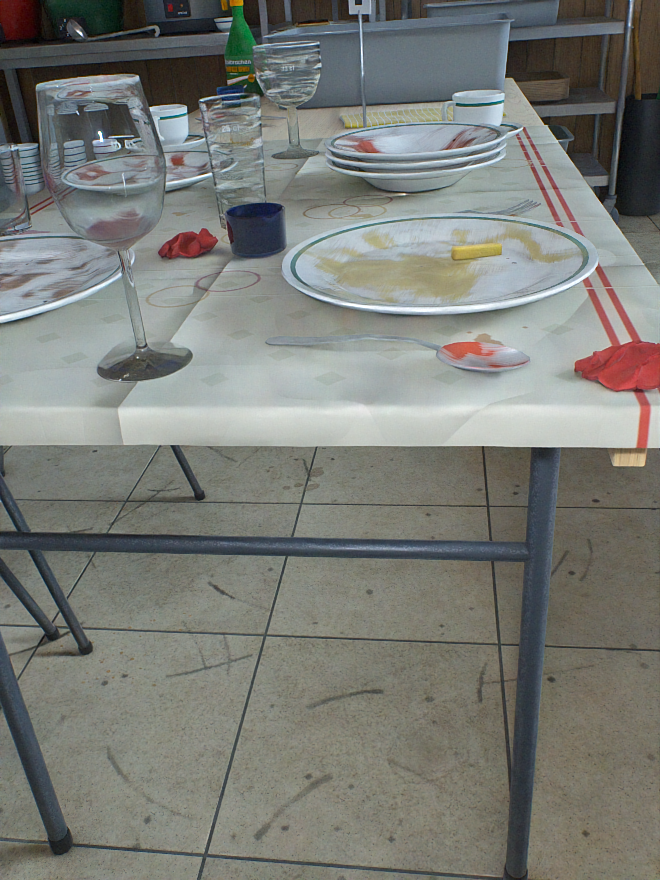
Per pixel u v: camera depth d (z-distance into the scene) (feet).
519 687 2.640
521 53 11.246
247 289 2.307
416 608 4.585
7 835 3.499
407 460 6.011
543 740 3.738
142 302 2.271
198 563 5.090
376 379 1.720
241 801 3.565
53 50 10.106
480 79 5.439
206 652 4.393
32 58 10.318
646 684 3.985
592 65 11.212
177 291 2.335
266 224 2.942
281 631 4.496
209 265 2.540
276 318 2.085
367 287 2.165
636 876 3.151
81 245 2.636
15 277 2.475
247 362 1.847
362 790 3.572
